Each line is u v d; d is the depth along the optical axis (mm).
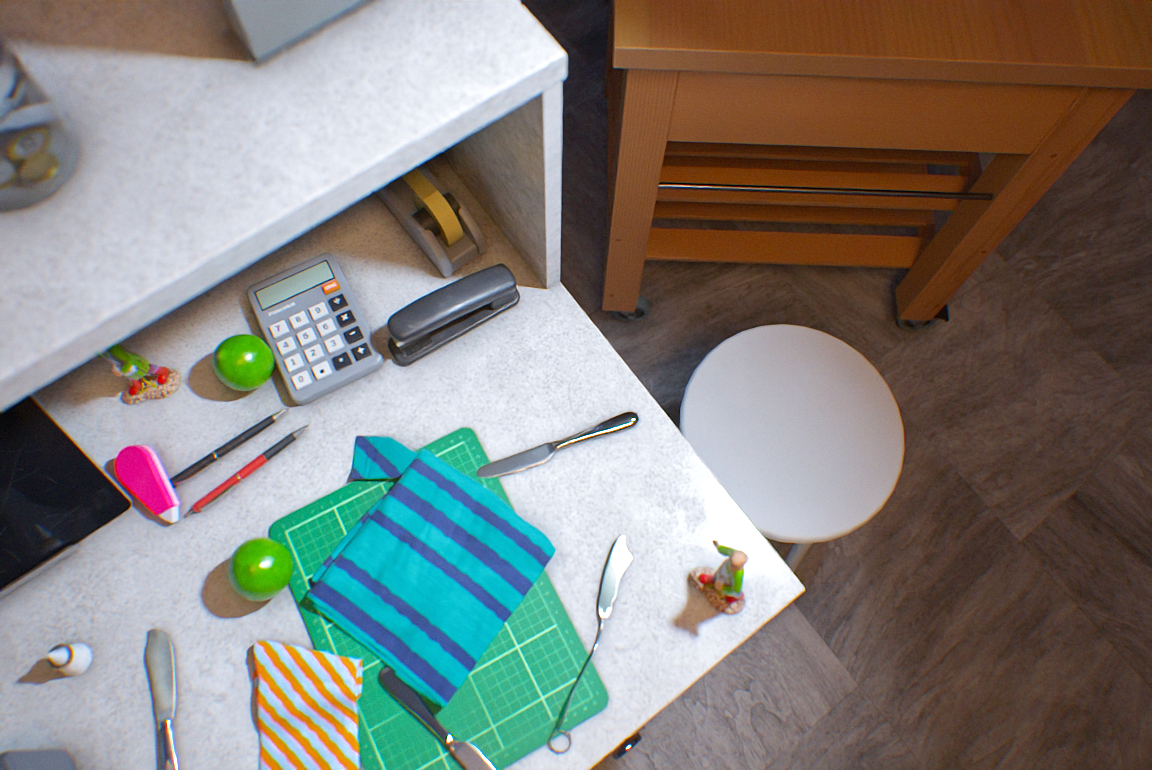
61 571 843
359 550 843
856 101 1143
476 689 811
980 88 1115
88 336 556
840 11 1058
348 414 911
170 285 568
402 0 658
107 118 610
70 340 549
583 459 900
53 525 825
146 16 646
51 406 905
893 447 1231
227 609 834
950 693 1545
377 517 853
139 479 858
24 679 805
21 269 564
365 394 920
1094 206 1940
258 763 785
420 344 933
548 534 870
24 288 559
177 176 594
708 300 1824
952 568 1629
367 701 804
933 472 1698
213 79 626
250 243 586
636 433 913
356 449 895
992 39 1049
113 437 895
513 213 918
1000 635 1586
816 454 1227
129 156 599
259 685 797
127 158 598
